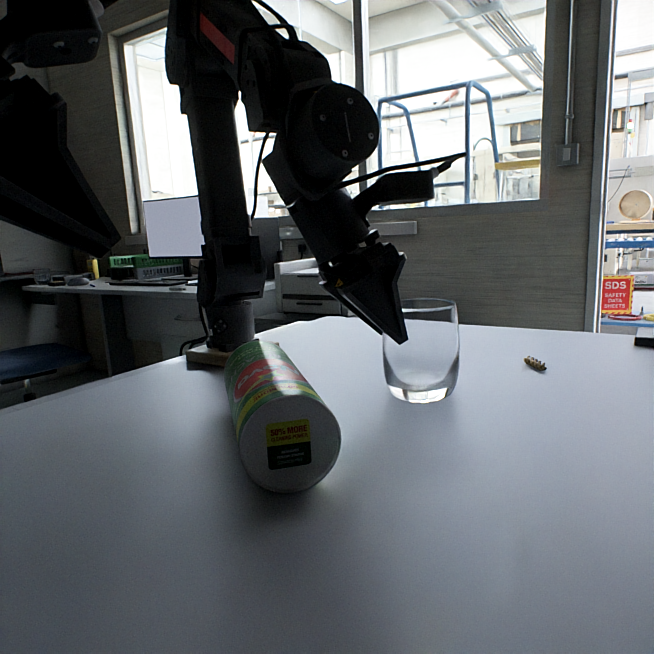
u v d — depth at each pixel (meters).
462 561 0.261
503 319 2.201
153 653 0.213
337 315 2.064
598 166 1.896
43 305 3.630
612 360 0.606
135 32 3.117
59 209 0.304
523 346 0.692
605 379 0.537
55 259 3.680
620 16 10.307
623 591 0.235
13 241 3.433
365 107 0.402
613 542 0.270
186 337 2.240
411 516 0.303
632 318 3.888
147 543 0.289
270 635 0.219
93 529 0.306
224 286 0.643
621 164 4.036
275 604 0.237
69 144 3.555
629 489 0.321
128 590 0.252
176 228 2.724
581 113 1.903
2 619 0.236
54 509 0.331
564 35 1.884
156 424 0.472
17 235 3.452
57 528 0.309
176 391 0.568
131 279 2.717
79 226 0.307
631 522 0.287
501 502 0.314
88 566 0.272
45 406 0.539
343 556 0.269
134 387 0.591
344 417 0.466
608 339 0.708
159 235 2.805
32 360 2.295
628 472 0.342
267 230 2.440
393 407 0.486
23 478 0.377
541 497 0.317
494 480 0.340
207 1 0.549
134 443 0.431
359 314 0.531
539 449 0.383
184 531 0.299
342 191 0.457
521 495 0.320
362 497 0.327
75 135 3.502
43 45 0.319
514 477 0.343
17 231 3.451
